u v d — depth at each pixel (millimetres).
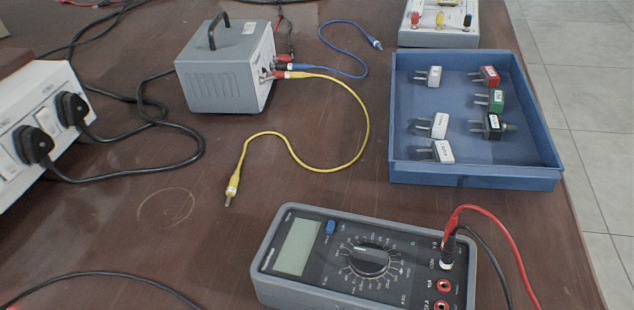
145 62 737
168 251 421
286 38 774
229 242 425
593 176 1656
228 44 563
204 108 583
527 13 2837
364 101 601
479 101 558
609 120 1915
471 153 496
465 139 516
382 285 335
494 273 378
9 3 1025
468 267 338
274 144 540
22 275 410
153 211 464
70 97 497
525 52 2436
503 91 562
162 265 409
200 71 543
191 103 580
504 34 728
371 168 493
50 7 992
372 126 555
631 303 1255
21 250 434
